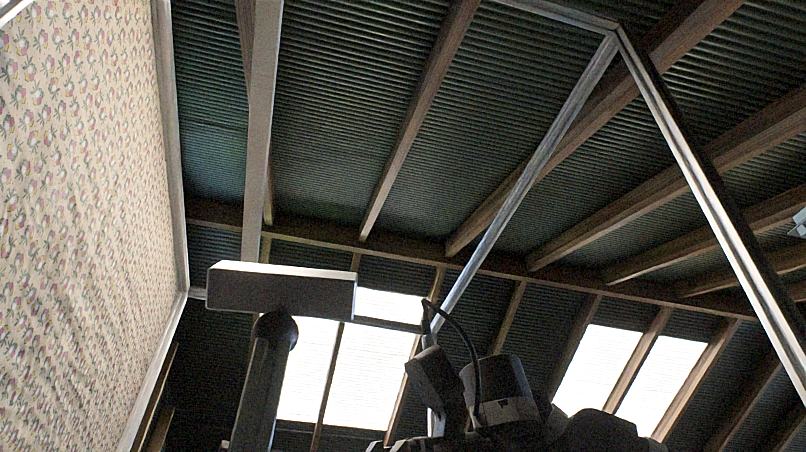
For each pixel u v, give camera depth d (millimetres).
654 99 594
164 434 3757
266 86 800
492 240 1041
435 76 1639
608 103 1697
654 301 3717
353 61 1834
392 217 3232
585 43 1625
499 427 430
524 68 1763
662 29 1470
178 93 2154
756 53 1580
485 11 1544
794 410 4617
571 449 422
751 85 1718
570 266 3707
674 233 2980
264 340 283
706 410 4571
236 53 1856
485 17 1570
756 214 2494
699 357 4250
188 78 2046
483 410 439
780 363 4195
